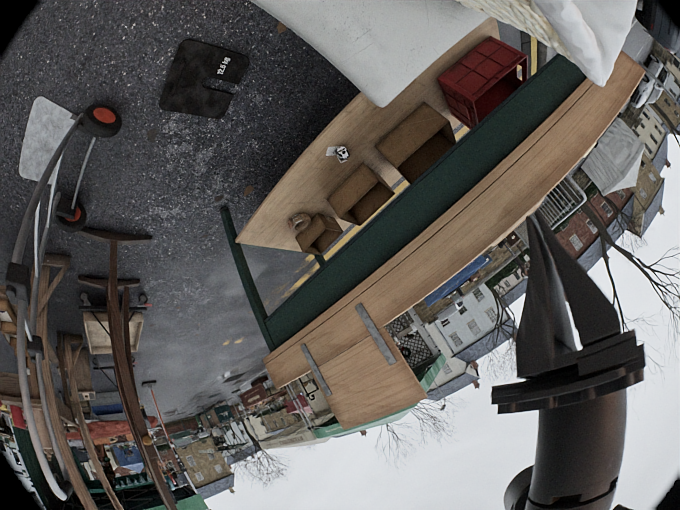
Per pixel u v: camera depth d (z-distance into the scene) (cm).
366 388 64.4
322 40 19.5
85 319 87.7
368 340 65.8
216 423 818.0
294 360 80.0
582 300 7.1
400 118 99.0
